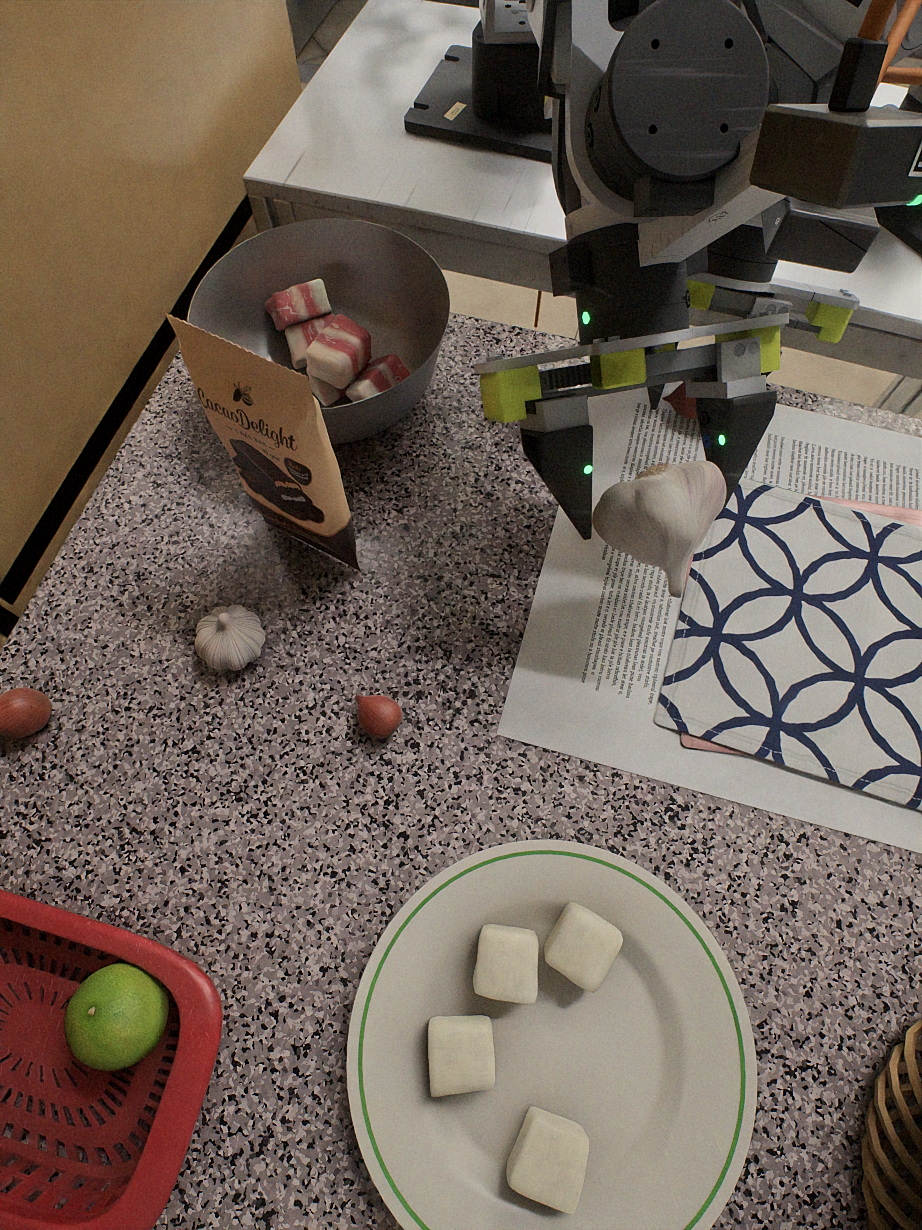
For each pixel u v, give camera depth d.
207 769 0.388
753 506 0.452
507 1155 0.310
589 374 0.348
